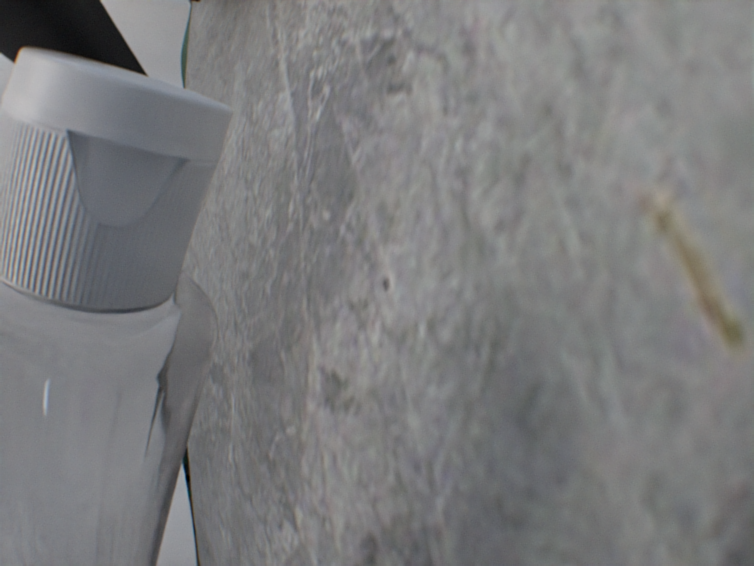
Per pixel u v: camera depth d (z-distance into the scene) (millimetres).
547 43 113
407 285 152
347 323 179
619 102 96
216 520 290
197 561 2817
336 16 213
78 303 51
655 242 88
